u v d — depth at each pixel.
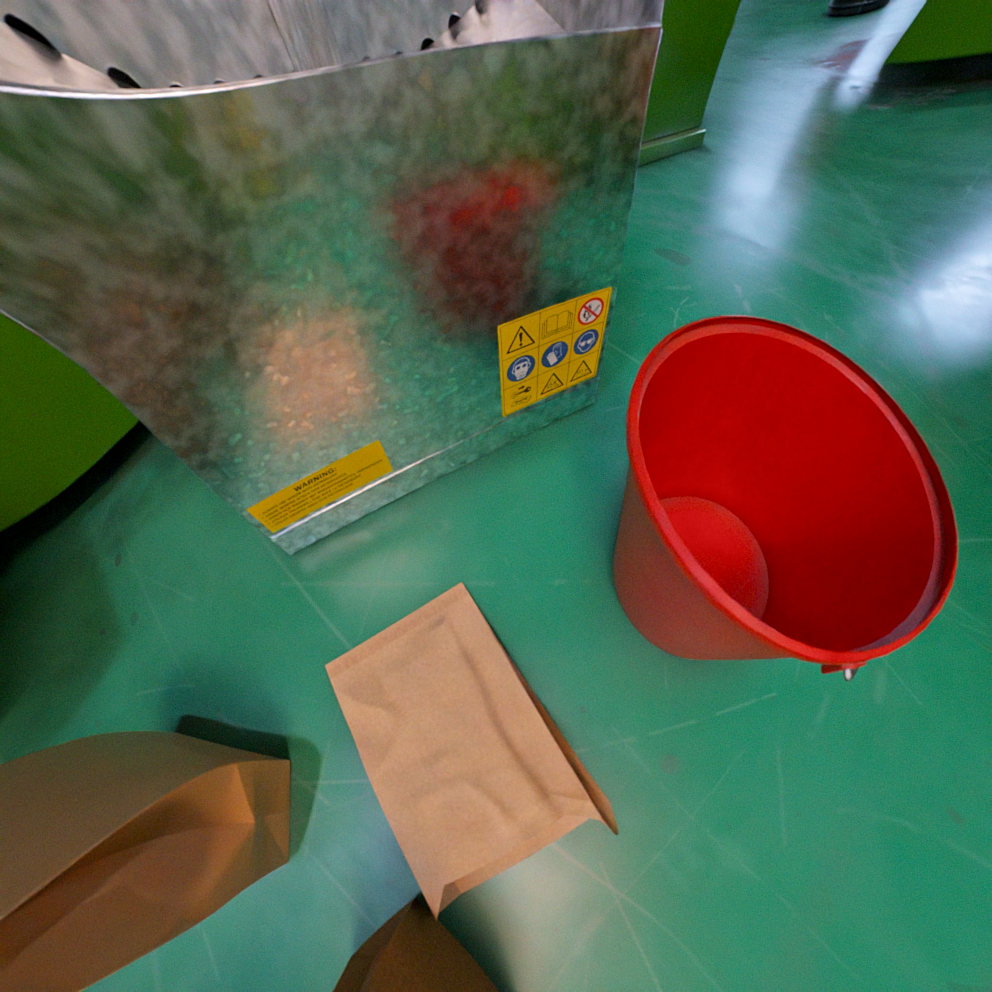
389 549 0.495
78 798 0.203
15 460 0.414
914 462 0.258
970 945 0.298
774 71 1.820
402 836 0.320
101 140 0.139
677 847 0.341
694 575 0.214
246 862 0.273
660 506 0.228
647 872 0.331
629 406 0.263
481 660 0.416
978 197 0.995
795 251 0.817
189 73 0.238
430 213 0.254
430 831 0.317
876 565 0.284
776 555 0.450
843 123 1.373
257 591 0.472
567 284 0.375
